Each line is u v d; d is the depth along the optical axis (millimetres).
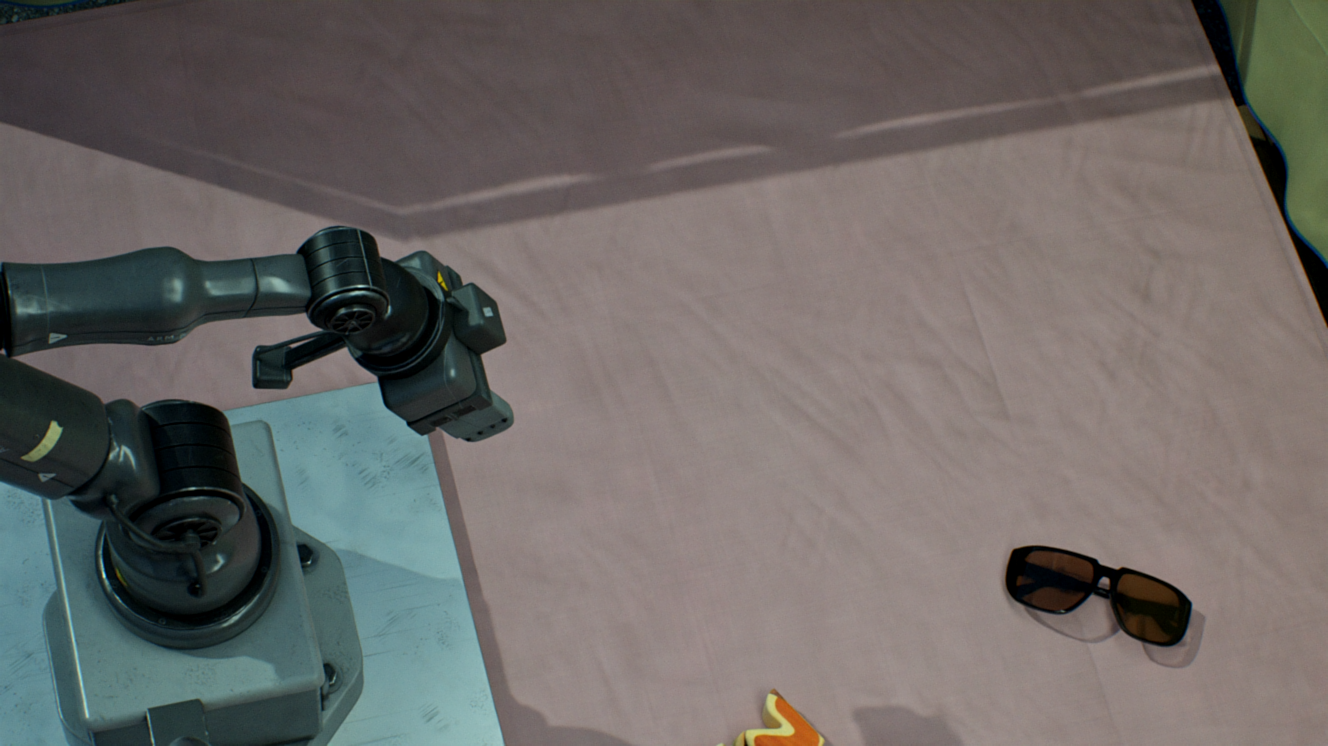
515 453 2203
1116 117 2408
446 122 2346
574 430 2218
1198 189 2379
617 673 2122
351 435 2178
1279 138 2401
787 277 2301
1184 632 2157
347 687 2029
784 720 2082
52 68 2340
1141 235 2351
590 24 2406
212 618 1878
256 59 2361
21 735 2035
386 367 1685
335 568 2073
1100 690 2148
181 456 1763
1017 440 2247
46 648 2024
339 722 2052
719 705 2116
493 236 2296
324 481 2157
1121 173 2380
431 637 2102
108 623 1897
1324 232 2333
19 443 1648
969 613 2170
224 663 1890
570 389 2235
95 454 1697
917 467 2228
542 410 2224
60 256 2253
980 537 2203
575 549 2168
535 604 2143
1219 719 2144
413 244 2286
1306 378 2298
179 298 1574
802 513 2200
